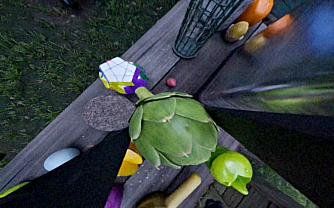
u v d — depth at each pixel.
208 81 0.204
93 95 0.178
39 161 0.164
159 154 0.059
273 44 0.111
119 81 0.118
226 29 0.230
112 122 0.174
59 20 0.753
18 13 0.701
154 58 0.198
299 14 0.113
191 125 0.057
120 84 0.124
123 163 0.139
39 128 0.753
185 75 0.214
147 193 0.206
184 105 0.063
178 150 0.050
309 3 0.113
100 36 0.815
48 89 0.755
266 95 0.079
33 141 0.162
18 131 0.726
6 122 0.700
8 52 0.698
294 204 0.781
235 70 0.140
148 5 0.887
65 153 0.145
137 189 0.201
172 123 0.055
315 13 0.092
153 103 0.068
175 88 0.210
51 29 0.744
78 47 0.785
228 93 0.116
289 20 0.121
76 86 0.779
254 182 0.845
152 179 0.207
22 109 0.727
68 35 0.767
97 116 0.169
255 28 0.248
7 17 0.689
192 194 0.229
